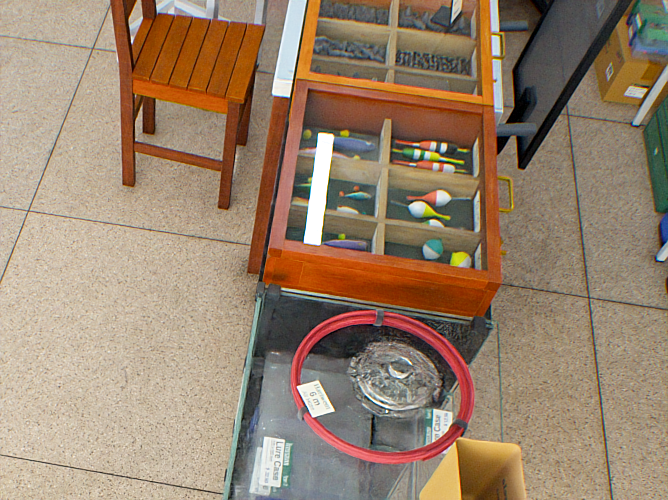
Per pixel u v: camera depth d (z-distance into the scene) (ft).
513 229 8.971
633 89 10.020
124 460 7.277
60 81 10.094
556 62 6.815
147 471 7.225
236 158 9.445
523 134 6.714
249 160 9.433
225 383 7.755
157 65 7.917
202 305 8.257
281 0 11.178
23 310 8.150
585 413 7.701
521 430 7.578
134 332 8.046
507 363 7.987
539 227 9.000
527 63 7.533
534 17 11.151
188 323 8.128
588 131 9.900
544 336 8.182
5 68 10.197
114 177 9.212
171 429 7.464
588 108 10.136
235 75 7.874
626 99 10.156
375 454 3.375
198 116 9.822
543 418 7.656
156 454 7.320
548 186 9.357
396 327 3.802
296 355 3.635
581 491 7.255
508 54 10.682
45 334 7.999
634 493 7.261
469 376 3.603
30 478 7.152
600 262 8.747
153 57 7.985
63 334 8.006
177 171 9.297
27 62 10.275
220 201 8.897
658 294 8.529
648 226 9.062
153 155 8.672
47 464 7.231
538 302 8.419
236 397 7.674
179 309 8.220
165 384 7.728
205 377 7.785
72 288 8.323
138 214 8.913
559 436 7.556
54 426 7.442
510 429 7.580
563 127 9.926
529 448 7.476
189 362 7.873
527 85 7.404
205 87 7.760
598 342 8.162
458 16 4.890
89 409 7.552
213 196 9.099
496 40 6.601
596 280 8.607
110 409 7.559
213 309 8.234
